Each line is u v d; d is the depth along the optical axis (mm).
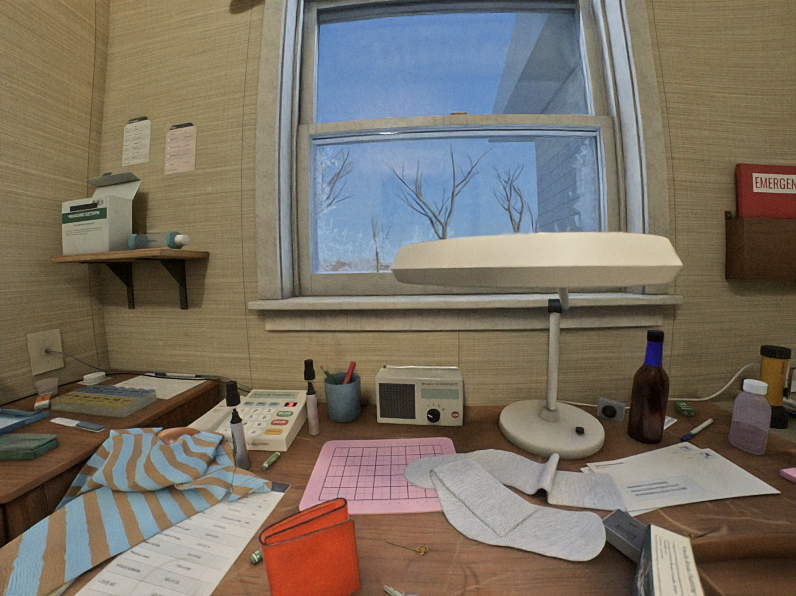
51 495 326
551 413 522
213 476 373
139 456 387
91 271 700
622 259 115
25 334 541
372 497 377
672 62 584
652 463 404
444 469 415
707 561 241
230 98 667
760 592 217
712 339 622
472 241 137
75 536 271
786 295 600
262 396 615
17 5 518
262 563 270
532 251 121
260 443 483
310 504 361
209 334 711
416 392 574
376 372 685
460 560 279
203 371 720
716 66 576
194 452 413
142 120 687
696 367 629
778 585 222
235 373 713
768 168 554
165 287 712
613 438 489
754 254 554
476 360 667
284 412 558
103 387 597
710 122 588
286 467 442
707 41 573
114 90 689
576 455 441
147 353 730
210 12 655
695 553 241
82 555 252
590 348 646
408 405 578
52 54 566
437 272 145
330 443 511
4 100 498
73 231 586
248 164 674
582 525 302
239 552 280
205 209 690
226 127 672
